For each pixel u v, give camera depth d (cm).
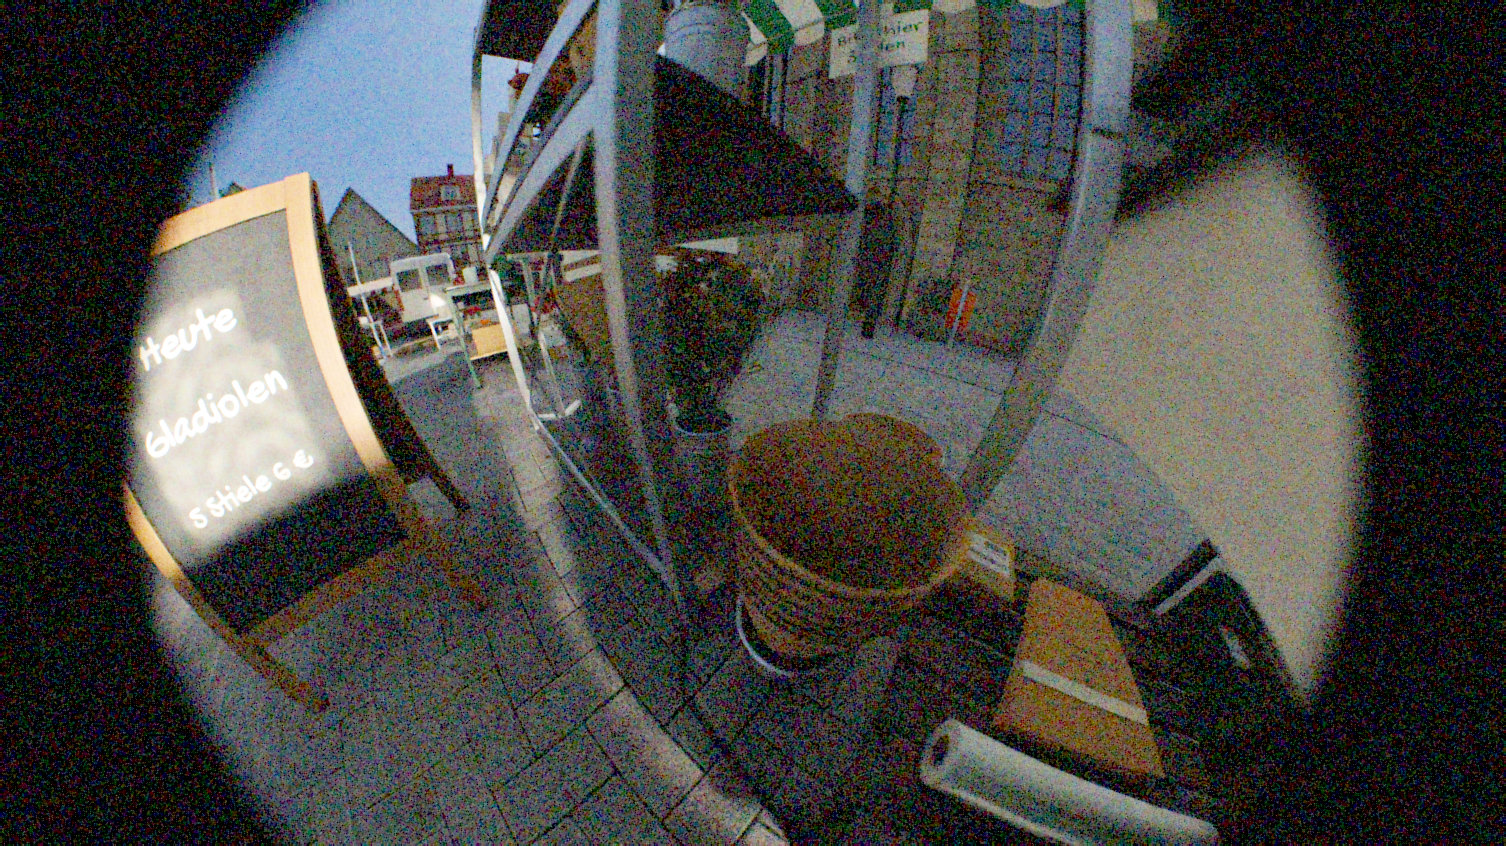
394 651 31.0
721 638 50.7
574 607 52.5
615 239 13.7
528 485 84.8
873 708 38.3
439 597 45.4
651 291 17.0
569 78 33.9
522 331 409.6
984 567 36.0
